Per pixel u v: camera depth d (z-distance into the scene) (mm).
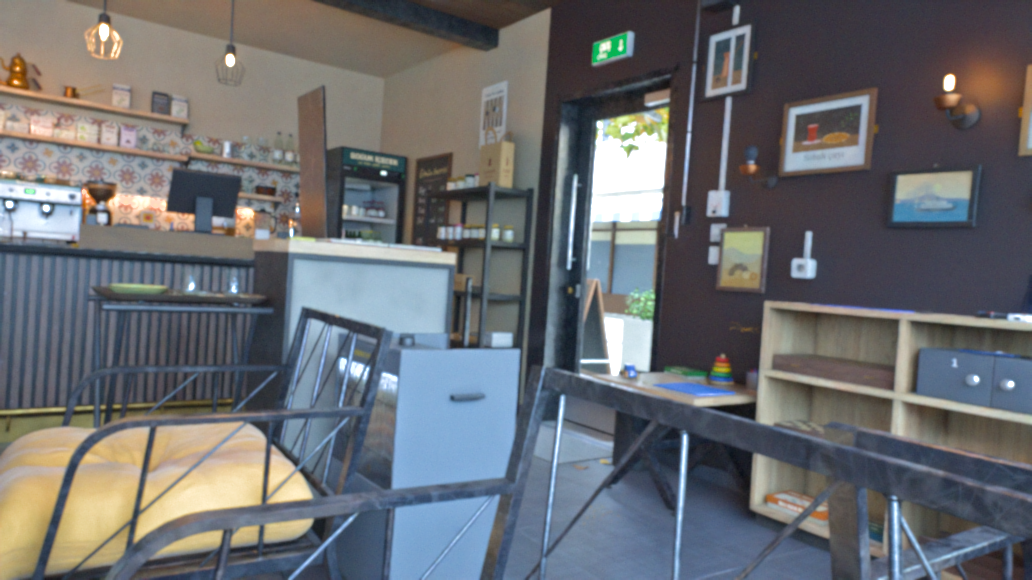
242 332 3934
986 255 2547
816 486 3016
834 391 2967
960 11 2656
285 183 6269
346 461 1527
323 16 5163
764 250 3241
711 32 3555
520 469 1060
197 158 5749
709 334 3506
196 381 3807
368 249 2366
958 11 2661
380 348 1533
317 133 4075
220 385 3868
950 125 2661
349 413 1504
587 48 4352
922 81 2749
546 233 4605
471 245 4847
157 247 3562
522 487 1064
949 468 685
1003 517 543
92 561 1330
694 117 3644
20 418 3382
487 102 5239
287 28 5493
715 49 3541
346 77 6536
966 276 2594
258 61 6085
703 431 796
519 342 4737
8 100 5135
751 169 3143
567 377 1019
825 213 3040
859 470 639
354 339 1702
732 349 3392
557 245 4573
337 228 5894
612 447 4015
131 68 5553
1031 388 2149
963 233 2609
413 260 2464
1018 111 2491
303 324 2086
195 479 1443
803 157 3123
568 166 4587
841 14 3027
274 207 6206
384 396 1854
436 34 4973
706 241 3545
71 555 1309
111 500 1351
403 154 6349
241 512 866
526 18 4890
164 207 5732
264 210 5879
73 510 1314
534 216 4719
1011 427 2460
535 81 4774
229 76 5959
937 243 2677
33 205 4976
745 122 3390
